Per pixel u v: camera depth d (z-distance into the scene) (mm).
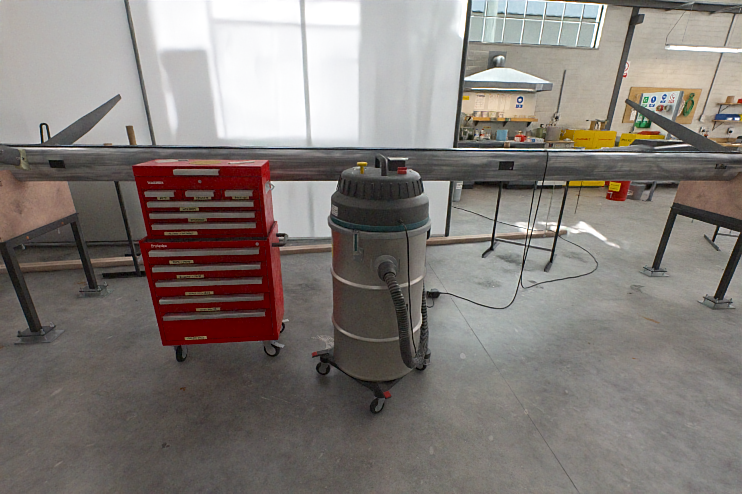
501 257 3628
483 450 1534
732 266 2643
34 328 2171
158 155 2098
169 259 1782
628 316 2597
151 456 1475
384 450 1524
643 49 6893
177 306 1877
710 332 2423
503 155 2353
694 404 1806
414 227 1493
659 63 7024
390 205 1429
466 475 1426
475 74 6387
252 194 1770
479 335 2334
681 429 1659
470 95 6787
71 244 3642
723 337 2370
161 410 1701
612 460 1501
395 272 1422
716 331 2436
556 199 6235
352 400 1785
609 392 1873
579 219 5042
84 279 2976
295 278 3075
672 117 5796
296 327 2378
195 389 1833
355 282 1558
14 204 2050
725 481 1424
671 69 7094
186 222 1781
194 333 1945
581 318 2558
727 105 7503
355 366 1719
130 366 1986
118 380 1882
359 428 1627
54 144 2227
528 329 2412
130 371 1949
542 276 3217
